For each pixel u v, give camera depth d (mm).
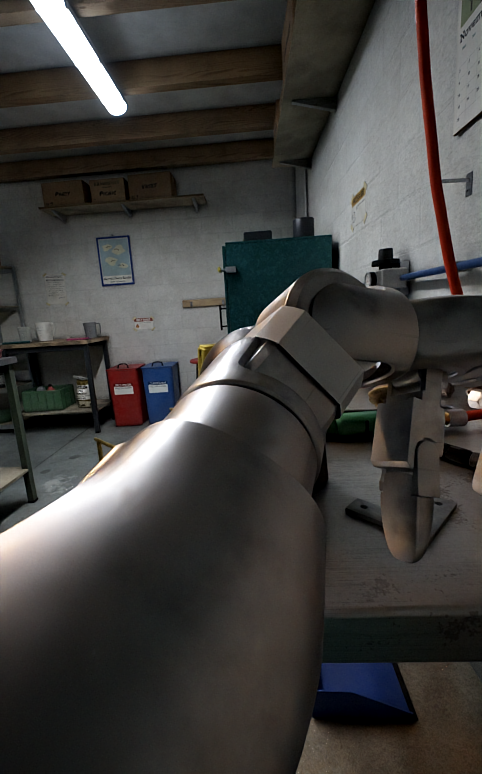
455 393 589
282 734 56
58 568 56
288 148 2308
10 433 3536
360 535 247
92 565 57
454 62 794
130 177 3156
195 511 71
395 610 187
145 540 63
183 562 62
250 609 62
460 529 247
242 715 52
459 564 215
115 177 3382
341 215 1796
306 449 114
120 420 3510
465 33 736
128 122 2714
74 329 3679
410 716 716
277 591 68
